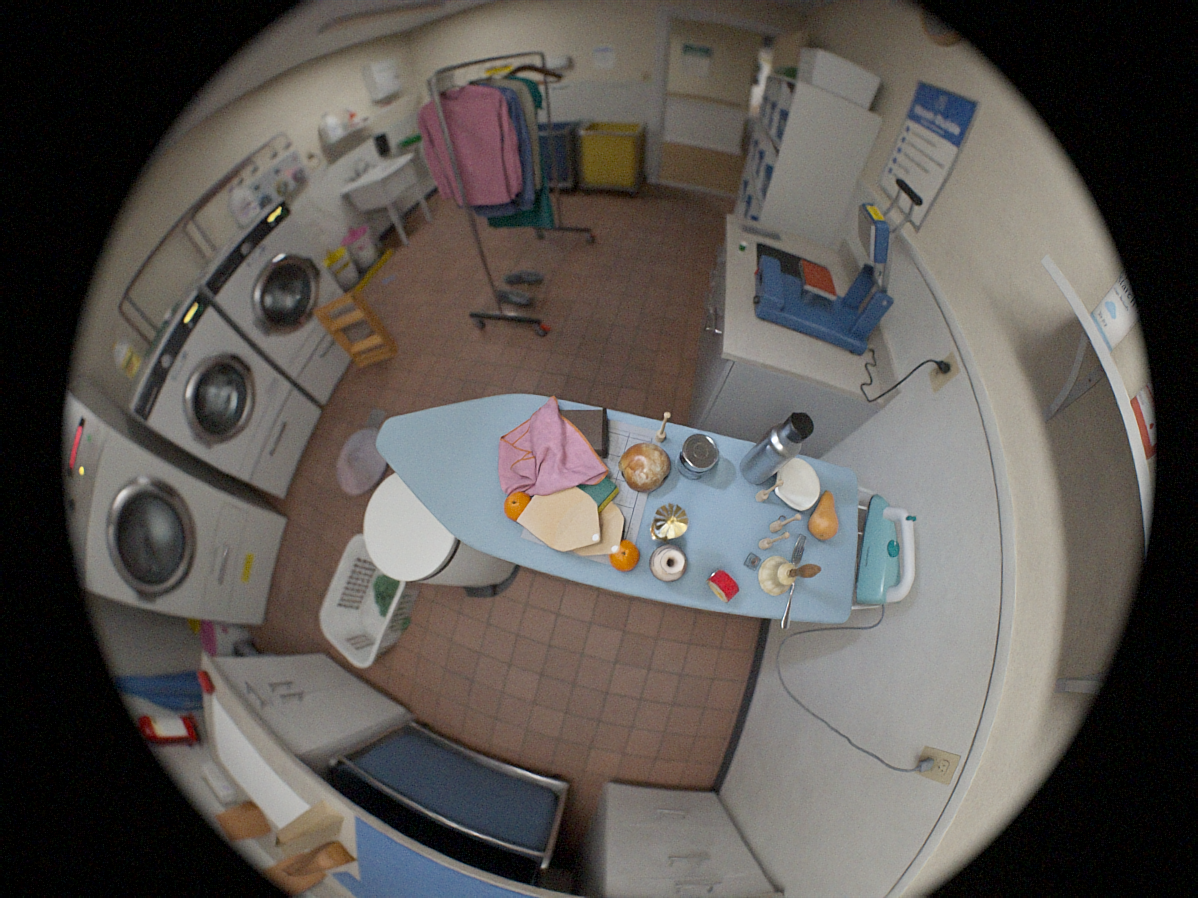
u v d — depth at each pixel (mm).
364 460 1583
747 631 1334
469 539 641
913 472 653
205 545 832
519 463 663
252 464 1248
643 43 1430
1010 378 328
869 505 667
